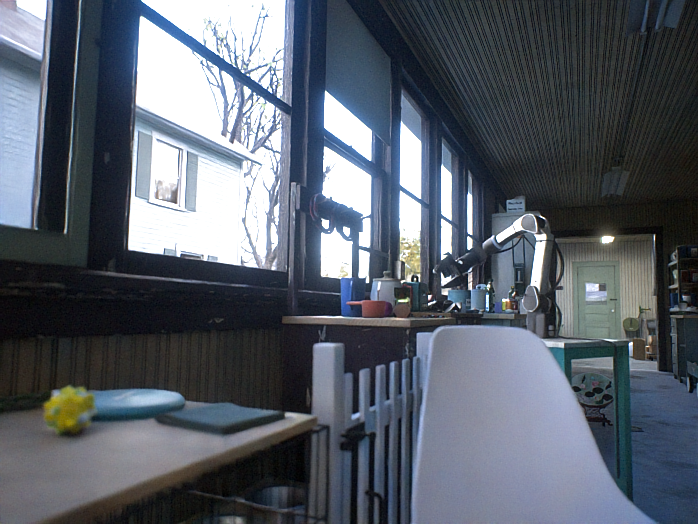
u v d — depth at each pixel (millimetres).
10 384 1019
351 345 1688
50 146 1146
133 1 1314
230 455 667
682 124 4784
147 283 1262
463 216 5014
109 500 496
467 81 3978
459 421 959
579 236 8488
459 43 3418
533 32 3268
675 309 7299
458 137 4783
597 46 3421
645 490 2484
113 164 1249
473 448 953
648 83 3965
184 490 572
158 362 1373
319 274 2216
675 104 4340
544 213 8745
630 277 12186
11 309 1001
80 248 1136
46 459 608
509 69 3767
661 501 2341
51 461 601
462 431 955
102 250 1216
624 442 1682
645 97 4208
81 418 726
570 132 5048
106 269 1225
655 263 8034
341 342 1704
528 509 928
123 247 1271
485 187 6110
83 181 1146
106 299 1192
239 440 712
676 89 4049
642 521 889
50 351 1093
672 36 3283
